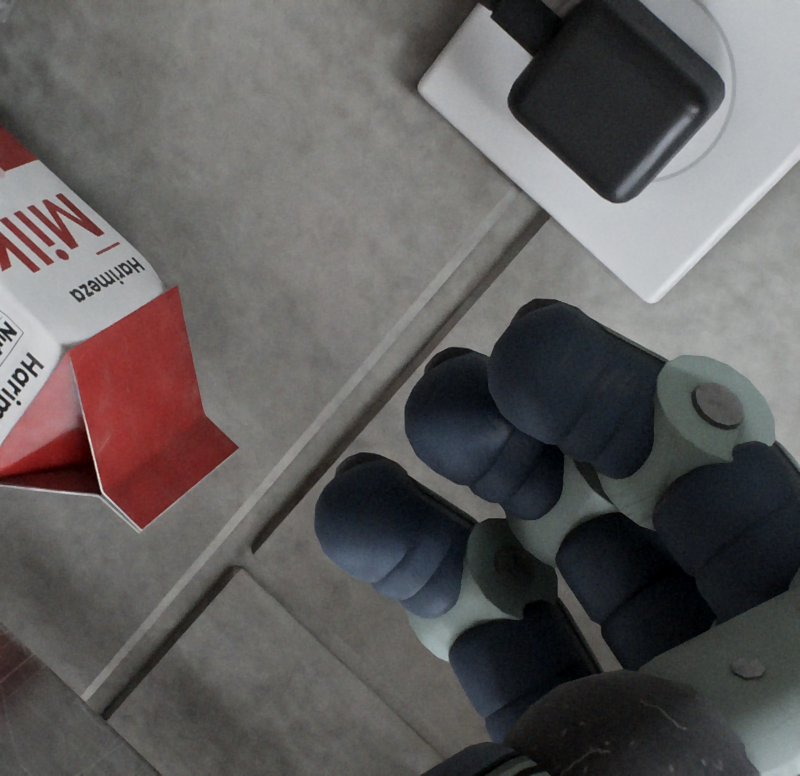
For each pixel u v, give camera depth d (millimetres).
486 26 400
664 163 373
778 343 412
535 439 155
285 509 509
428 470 476
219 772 570
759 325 412
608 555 154
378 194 444
